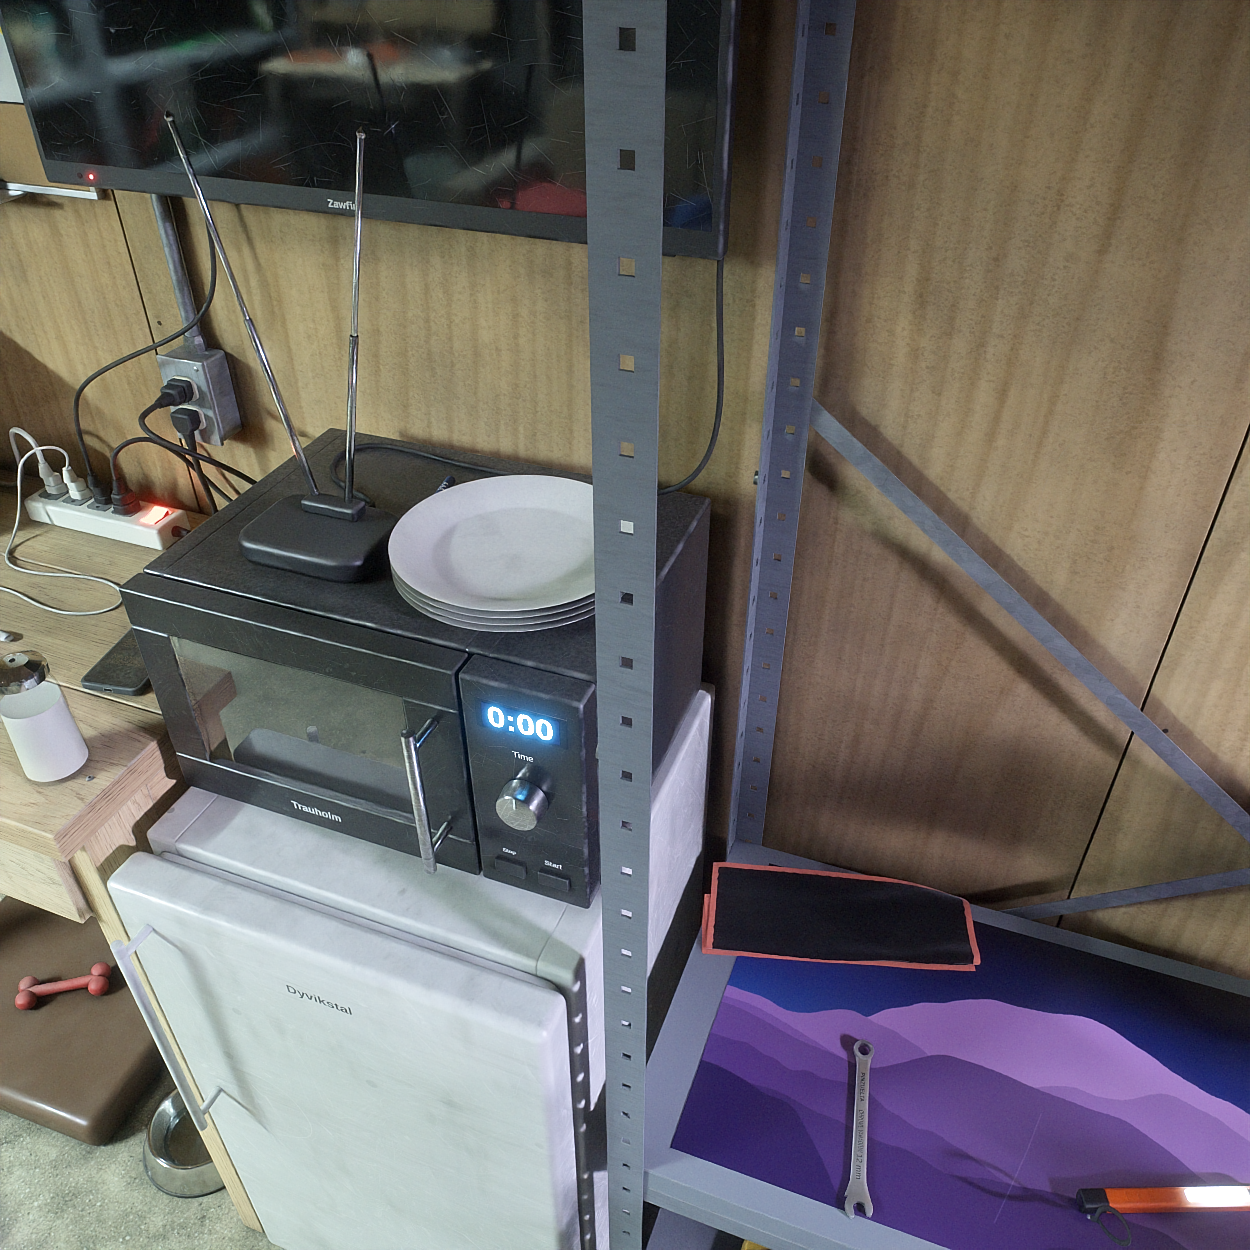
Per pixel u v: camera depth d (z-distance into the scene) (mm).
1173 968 1243
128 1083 1678
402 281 1143
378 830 1028
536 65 845
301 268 1180
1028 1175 1049
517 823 908
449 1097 1024
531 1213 1113
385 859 1049
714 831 1465
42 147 1063
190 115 982
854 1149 1065
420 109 900
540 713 851
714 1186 1041
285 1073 1133
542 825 933
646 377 550
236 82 947
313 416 1297
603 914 829
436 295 1138
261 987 1034
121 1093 1664
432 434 1247
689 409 1108
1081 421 971
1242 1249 992
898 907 1305
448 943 986
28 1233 1551
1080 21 801
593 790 909
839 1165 1057
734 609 1235
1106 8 790
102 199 1223
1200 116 808
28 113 1046
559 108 858
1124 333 915
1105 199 863
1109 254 885
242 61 933
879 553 1125
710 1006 1203
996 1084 1126
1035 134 854
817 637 1216
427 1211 1215
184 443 1403
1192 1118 1095
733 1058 1151
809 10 830
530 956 959
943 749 1243
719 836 1467
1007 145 866
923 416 1022
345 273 1163
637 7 451
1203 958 1282
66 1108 1634
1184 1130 1085
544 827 933
